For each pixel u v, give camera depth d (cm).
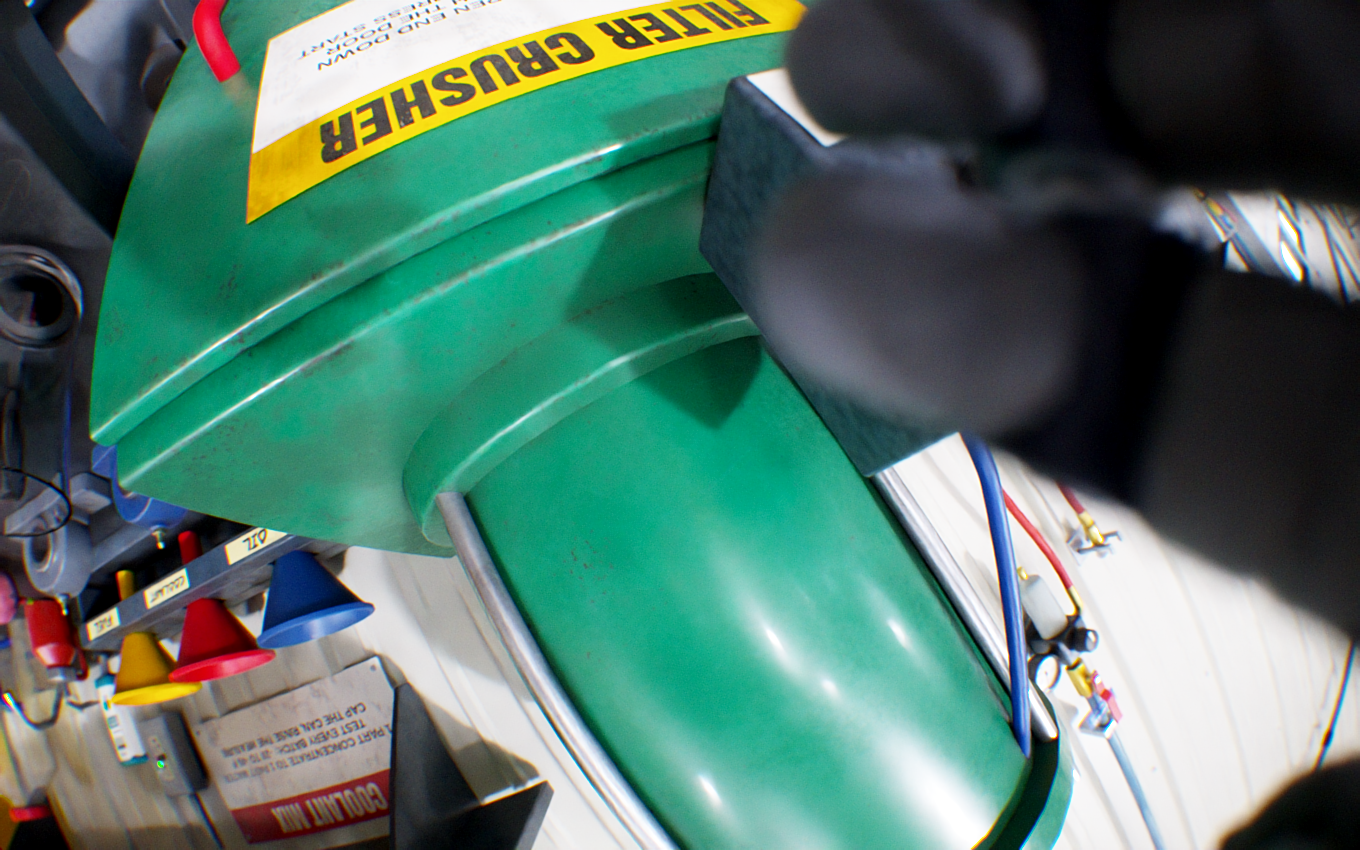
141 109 42.6
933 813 13.1
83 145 15.3
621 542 18.8
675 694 16.4
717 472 20.1
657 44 19.5
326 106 16.8
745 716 15.7
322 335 13.8
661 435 20.6
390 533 30.3
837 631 17.4
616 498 19.4
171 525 23.2
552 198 17.0
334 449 18.0
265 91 17.6
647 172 17.9
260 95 17.4
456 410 20.6
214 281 12.4
